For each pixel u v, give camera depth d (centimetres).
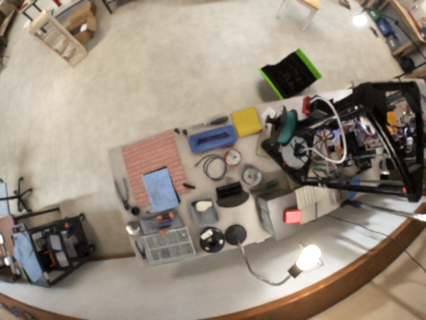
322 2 179.2
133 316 67.2
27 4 98.1
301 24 176.3
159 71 172.9
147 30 175.3
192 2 177.1
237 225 91.5
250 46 174.2
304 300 54.7
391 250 55.2
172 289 91.1
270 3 177.6
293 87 169.7
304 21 176.6
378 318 32.2
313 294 54.8
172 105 171.4
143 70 173.0
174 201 92.4
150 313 69.6
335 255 74.5
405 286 35.5
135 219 93.2
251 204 93.5
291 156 86.8
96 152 169.7
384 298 39.2
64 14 179.1
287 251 100.1
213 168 94.2
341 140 88.1
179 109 171.3
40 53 176.0
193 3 177.0
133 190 93.3
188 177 94.1
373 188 38.3
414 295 27.2
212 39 174.5
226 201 83.4
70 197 167.8
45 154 169.6
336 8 179.2
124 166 94.2
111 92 172.2
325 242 91.3
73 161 169.3
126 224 93.0
